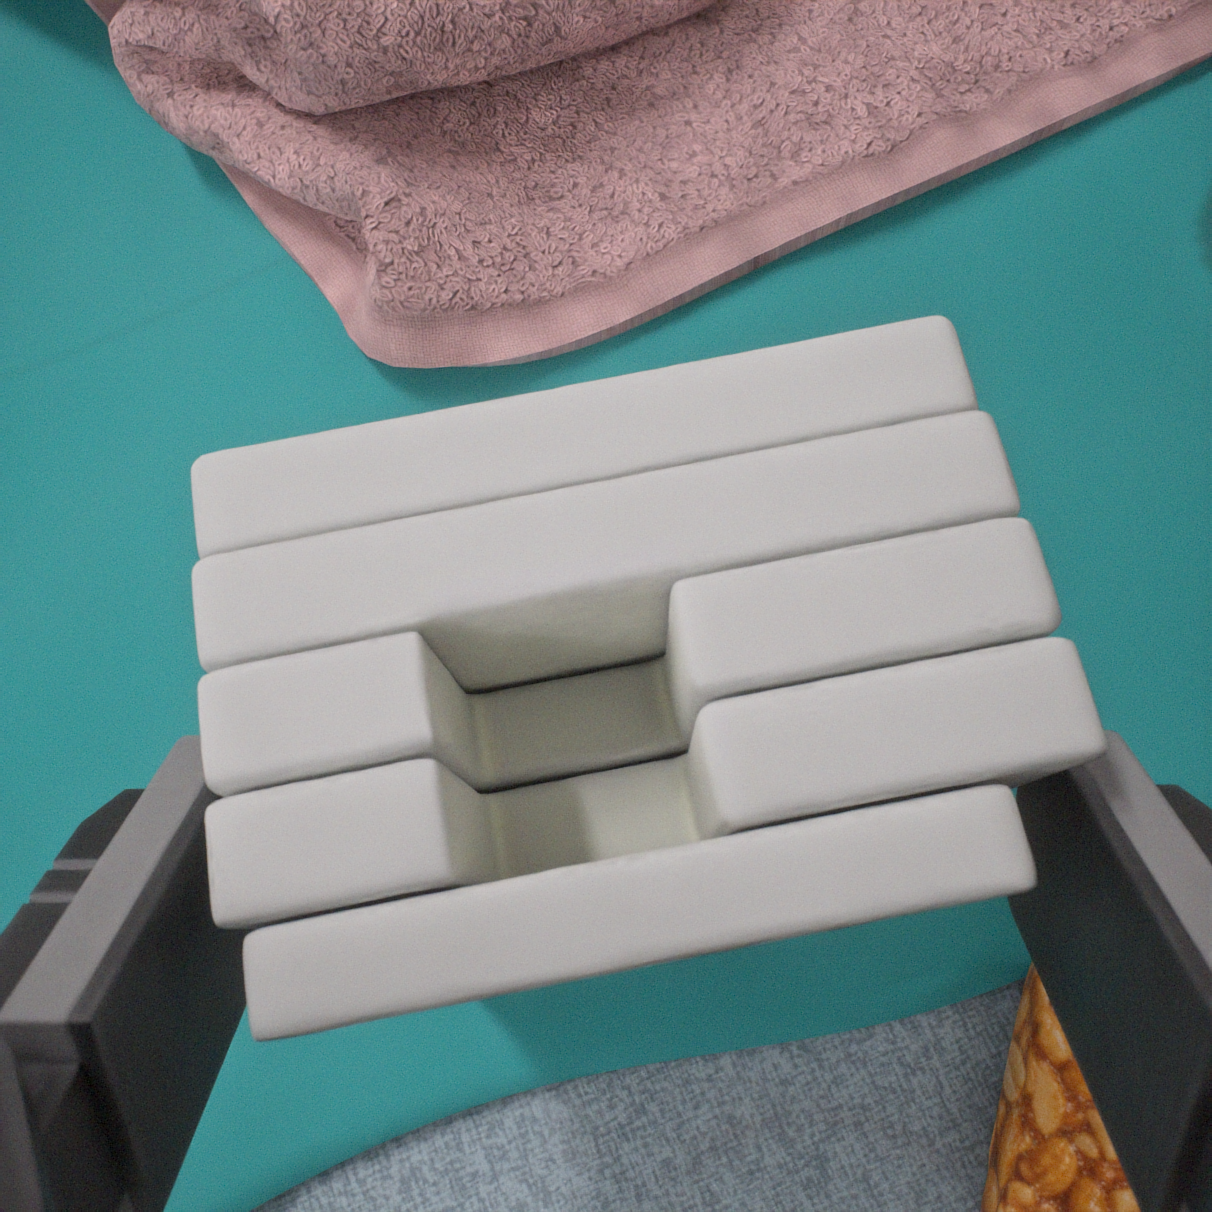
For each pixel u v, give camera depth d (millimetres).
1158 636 190
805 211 211
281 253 219
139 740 191
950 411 98
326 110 199
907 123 216
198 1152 170
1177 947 77
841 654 89
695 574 93
